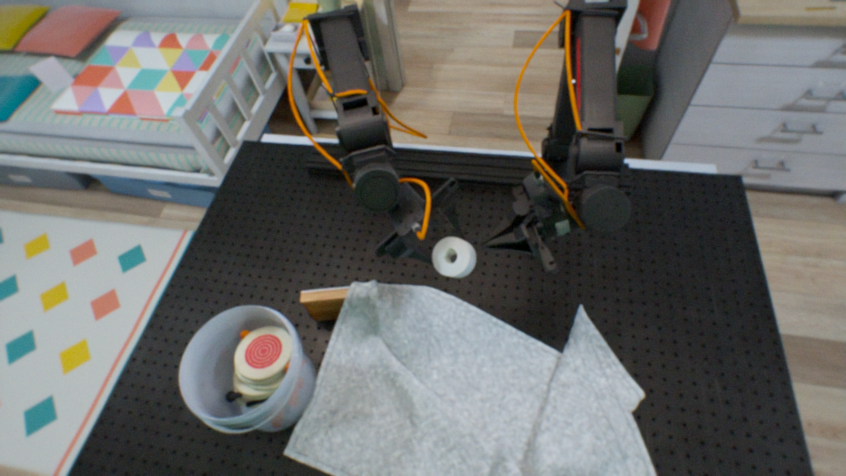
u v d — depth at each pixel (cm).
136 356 97.3
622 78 223.9
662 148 195.9
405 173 113.8
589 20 69.8
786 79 155.1
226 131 193.2
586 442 78.6
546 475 73.7
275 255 107.9
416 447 81.9
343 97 65.6
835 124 165.9
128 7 251.1
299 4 219.4
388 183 61.1
